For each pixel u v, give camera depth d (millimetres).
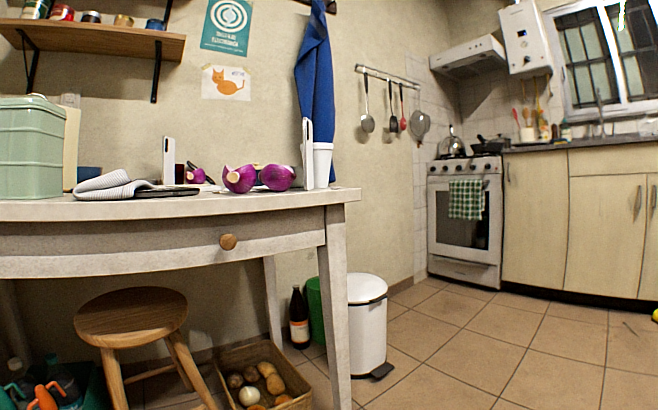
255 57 1069
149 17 780
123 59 726
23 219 207
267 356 913
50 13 524
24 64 484
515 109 1797
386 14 1662
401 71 1703
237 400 634
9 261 199
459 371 764
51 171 290
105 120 689
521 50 1553
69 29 481
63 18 477
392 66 1647
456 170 1597
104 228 313
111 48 649
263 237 492
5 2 388
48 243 249
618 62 1170
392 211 1549
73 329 526
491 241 1379
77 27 489
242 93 1027
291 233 532
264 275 940
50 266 245
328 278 581
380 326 837
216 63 959
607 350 607
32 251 228
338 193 565
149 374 528
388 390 716
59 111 308
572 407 441
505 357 782
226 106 982
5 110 215
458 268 1550
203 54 924
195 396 619
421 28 1931
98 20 591
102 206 289
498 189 1365
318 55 1153
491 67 1805
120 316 423
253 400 614
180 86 867
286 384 741
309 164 586
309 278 1143
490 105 1967
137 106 764
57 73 570
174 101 852
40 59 523
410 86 1745
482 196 1415
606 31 1205
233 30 1005
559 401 485
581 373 559
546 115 1604
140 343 374
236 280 950
